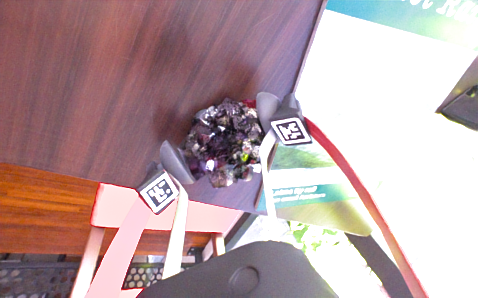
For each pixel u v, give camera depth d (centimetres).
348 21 16.4
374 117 23.7
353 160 27.3
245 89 17.8
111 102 15.4
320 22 15.8
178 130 18.2
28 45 12.3
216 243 73.4
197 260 154.4
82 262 51.6
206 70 16.0
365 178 30.6
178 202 10.1
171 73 15.4
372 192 33.4
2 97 13.4
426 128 28.6
